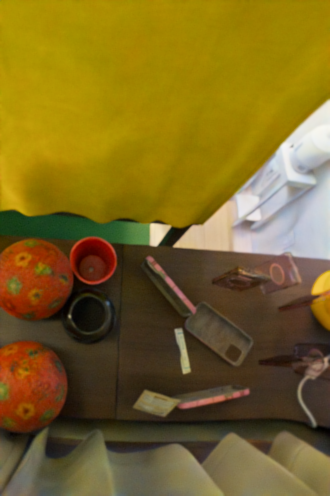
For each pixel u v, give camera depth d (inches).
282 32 12.69
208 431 29.70
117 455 23.41
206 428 30.96
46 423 21.20
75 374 26.62
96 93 16.71
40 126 21.06
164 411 24.90
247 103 16.19
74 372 26.67
